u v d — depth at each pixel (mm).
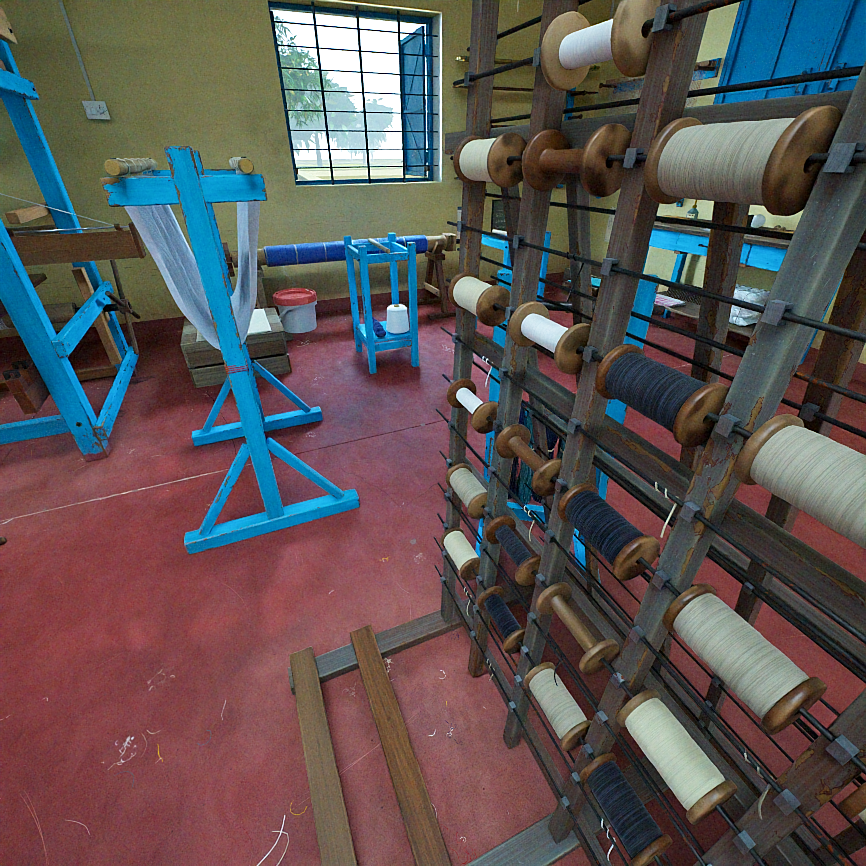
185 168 997
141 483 1827
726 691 755
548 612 679
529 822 889
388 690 1060
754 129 296
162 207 1454
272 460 1958
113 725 1047
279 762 980
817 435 312
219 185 1041
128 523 1627
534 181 513
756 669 367
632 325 1088
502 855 825
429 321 3587
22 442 2099
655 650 496
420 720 1051
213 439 2072
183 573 1429
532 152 496
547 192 554
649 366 421
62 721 1055
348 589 1371
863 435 378
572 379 2640
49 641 1231
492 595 882
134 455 2000
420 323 3546
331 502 1635
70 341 1779
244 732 1032
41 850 859
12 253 1554
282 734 1028
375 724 1013
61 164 2752
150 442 2090
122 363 2483
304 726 995
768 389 339
